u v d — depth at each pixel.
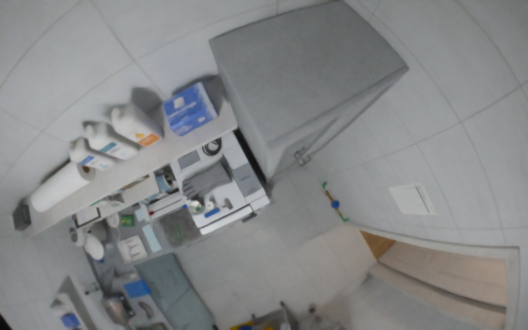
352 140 1.146
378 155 0.951
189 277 1.718
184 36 0.502
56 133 0.411
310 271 1.836
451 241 0.548
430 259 1.187
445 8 0.331
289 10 0.630
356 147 1.135
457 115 0.437
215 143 1.059
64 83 0.330
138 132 0.509
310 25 0.588
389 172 0.909
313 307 1.510
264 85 0.486
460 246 0.476
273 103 0.467
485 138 0.349
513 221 0.228
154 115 0.674
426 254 1.302
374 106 0.830
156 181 0.873
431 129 0.564
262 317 1.548
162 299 1.053
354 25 0.606
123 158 0.570
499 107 0.280
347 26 0.600
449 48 0.381
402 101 0.656
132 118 0.458
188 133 0.654
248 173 1.046
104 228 1.107
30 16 0.138
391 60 0.552
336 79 0.505
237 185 1.018
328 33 0.577
